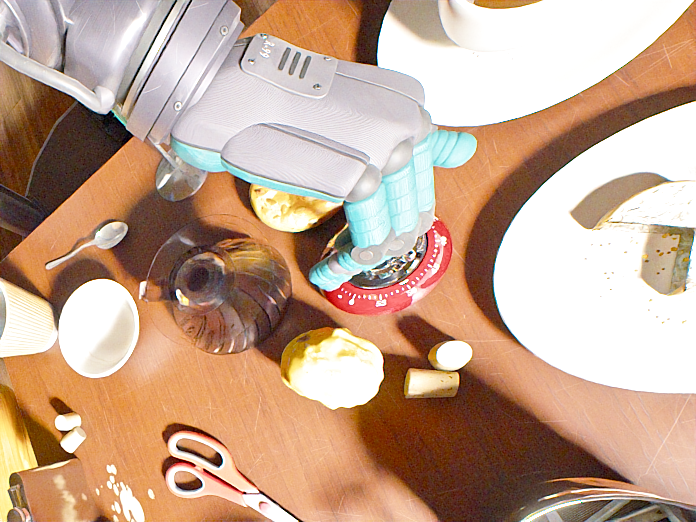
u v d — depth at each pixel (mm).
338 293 329
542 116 279
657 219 238
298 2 361
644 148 246
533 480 277
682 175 241
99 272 507
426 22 303
